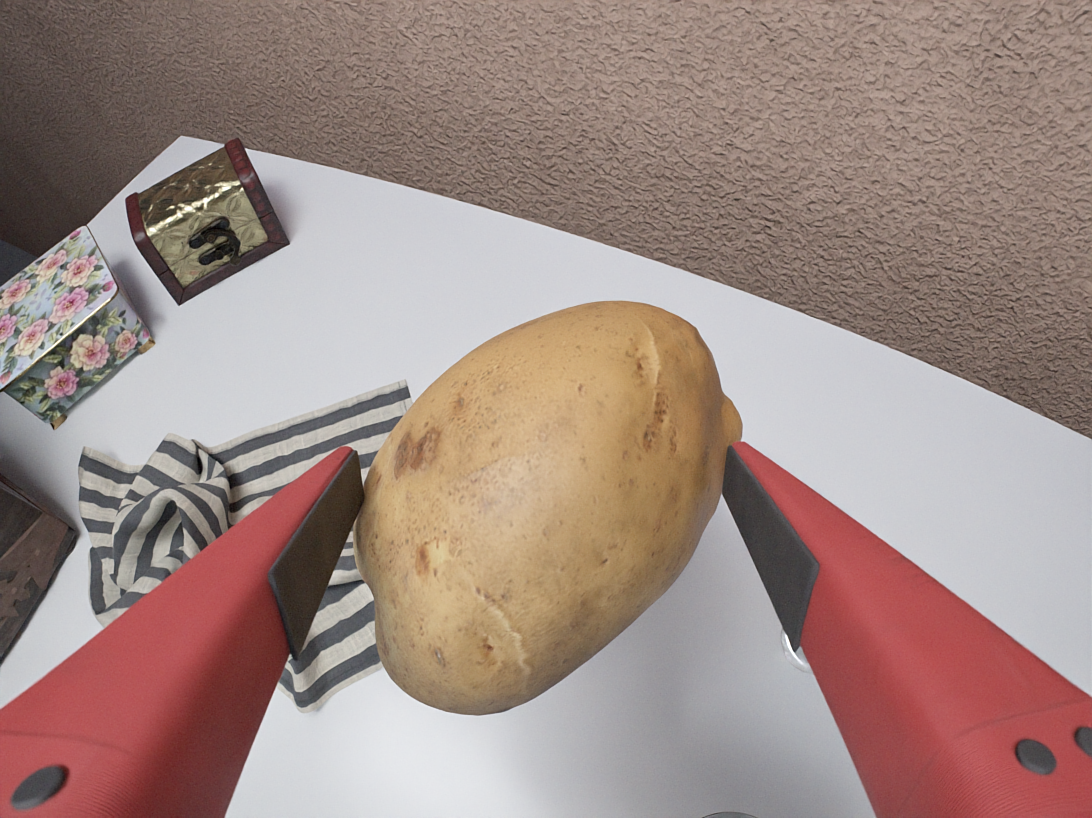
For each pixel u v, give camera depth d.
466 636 0.122
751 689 0.315
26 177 1.207
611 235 0.614
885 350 0.426
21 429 0.411
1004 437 0.386
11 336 0.373
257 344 0.443
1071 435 0.384
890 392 0.408
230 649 0.077
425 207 0.511
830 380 0.414
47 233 1.502
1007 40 0.292
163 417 0.413
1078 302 0.405
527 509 0.120
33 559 0.325
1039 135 0.326
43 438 0.406
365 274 0.474
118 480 0.380
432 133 0.596
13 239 1.775
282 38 0.552
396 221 0.504
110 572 0.330
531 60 0.476
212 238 0.439
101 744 0.053
